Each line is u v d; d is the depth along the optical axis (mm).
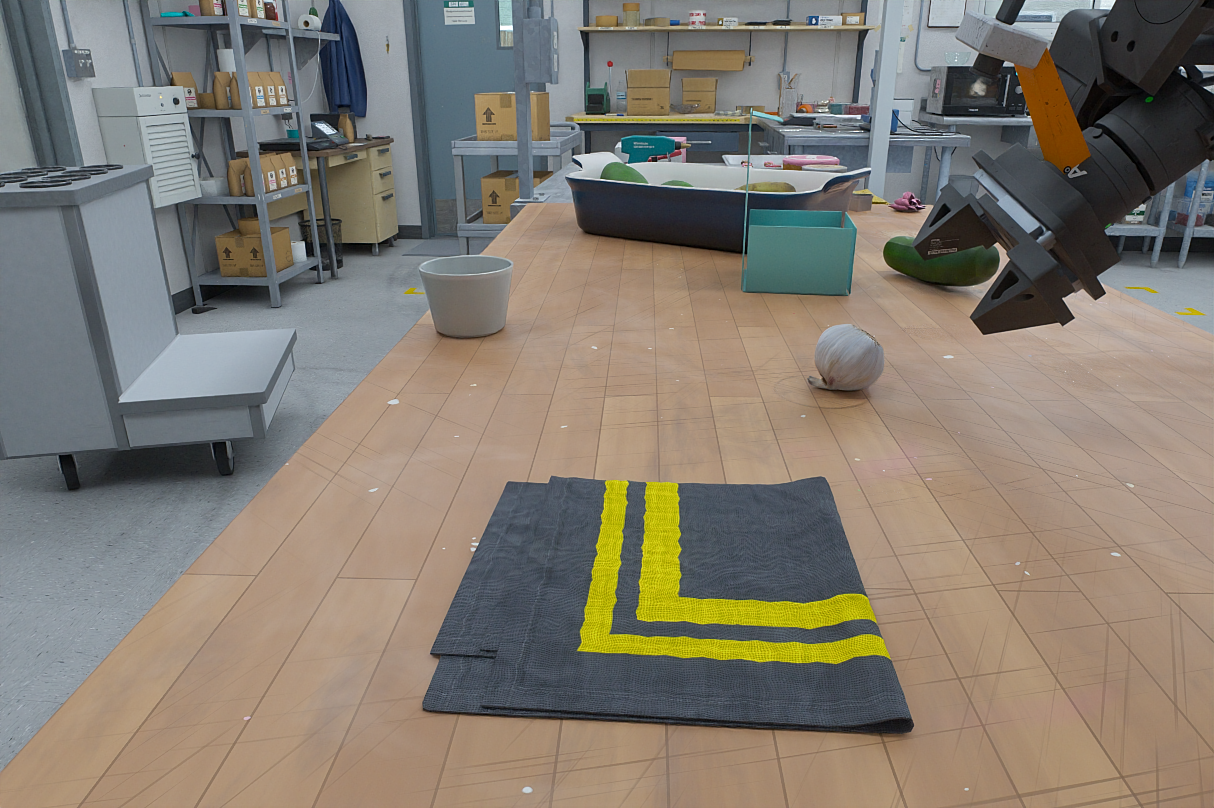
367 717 285
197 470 2541
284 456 2634
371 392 579
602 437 506
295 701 292
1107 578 361
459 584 360
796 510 405
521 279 899
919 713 285
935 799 251
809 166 1767
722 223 1013
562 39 5558
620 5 5448
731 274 919
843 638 313
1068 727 278
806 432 512
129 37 3798
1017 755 267
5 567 2033
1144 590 353
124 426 2309
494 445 495
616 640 317
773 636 318
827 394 573
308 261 4705
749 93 5575
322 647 320
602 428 519
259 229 4334
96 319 2192
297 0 5408
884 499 431
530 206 1403
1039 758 266
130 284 2436
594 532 392
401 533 400
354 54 5683
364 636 326
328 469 465
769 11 5379
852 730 277
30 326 2164
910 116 3942
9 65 3323
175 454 2649
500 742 274
